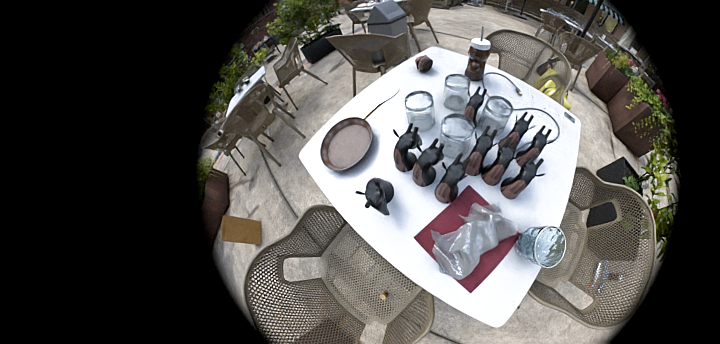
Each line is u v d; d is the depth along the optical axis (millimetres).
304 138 1314
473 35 2209
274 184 1108
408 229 322
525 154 346
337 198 345
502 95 482
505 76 523
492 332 701
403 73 528
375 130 421
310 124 1386
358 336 343
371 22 1179
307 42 1763
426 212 336
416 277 282
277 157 1232
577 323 615
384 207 284
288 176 1145
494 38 732
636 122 975
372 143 404
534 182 361
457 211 336
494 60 1819
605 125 1452
